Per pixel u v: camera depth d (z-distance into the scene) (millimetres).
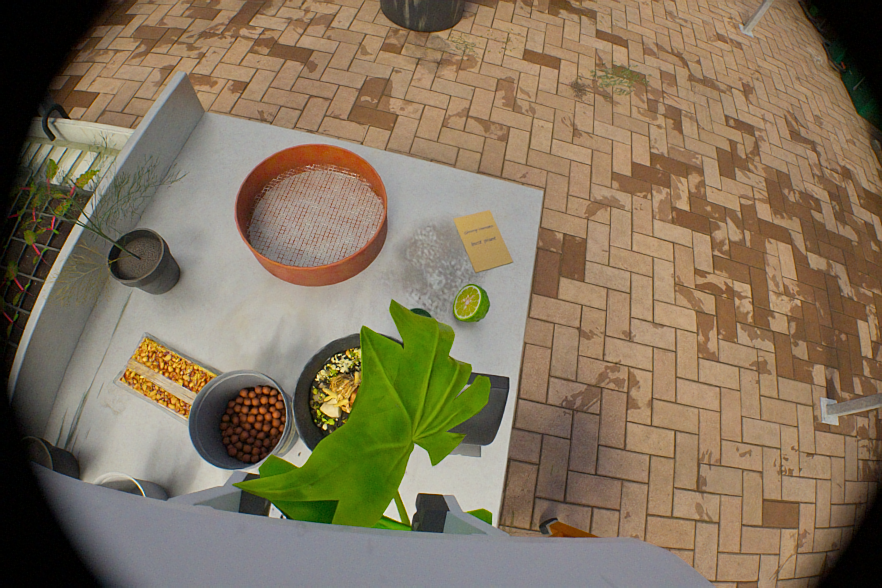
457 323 662
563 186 1895
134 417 534
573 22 2428
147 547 71
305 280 624
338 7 2166
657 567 104
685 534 1385
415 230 715
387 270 678
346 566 84
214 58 1896
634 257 1804
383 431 154
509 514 1335
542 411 1484
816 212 2146
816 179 2265
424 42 2137
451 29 2220
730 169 2140
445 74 2063
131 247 560
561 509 1364
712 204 2010
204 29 1973
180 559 71
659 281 1776
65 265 504
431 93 1996
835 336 1833
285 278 631
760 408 1624
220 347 591
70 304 528
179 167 693
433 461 156
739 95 2441
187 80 666
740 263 1898
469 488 571
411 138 1867
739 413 1596
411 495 557
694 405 1582
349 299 650
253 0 2105
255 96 1836
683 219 1937
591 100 2159
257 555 80
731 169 2141
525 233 747
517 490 1369
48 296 482
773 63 2715
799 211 2119
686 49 2535
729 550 1380
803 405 1659
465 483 573
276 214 687
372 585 79
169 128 658
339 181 730
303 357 605
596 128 2076
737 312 1783
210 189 686
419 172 763
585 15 2485
